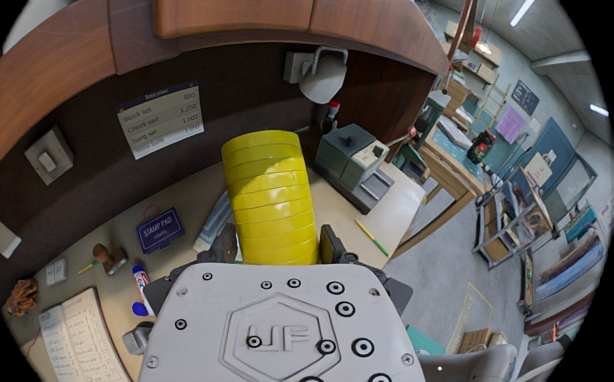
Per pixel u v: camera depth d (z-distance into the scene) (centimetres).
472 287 98.7
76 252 19.8
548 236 81.0
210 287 6.4
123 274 22.3
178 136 32.2
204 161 41.6
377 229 38.5
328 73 17.1
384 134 51.7
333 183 44.0
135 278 21.2
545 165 62.0
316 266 8.3
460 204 61.4
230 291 6.3
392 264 115.3
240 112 39.8
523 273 97.8
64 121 11.8
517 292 81.3
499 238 99.0
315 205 40.8
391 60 38.3
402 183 50.4
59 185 14.6
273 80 39.6
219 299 5.8
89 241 23.1
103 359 8.3
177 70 23.5
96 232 25.1
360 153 38.7
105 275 20.4
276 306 5.9
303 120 58.6
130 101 20.5
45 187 11.6
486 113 211.0
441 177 66.0
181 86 26.0
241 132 44.2
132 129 23.6
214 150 41.8
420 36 8.5
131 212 31.1
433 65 15.8
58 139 11.1
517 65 105.5
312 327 5.0
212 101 32.9
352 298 6.3
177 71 23.6
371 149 40.6
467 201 58.0
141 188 31.9
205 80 28.7
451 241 132.9
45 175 10.1
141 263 25.0
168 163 34.2
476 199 184.3
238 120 41.0
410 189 49.2
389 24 5.8
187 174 40.1
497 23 79.8
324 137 40.2
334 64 16.5
